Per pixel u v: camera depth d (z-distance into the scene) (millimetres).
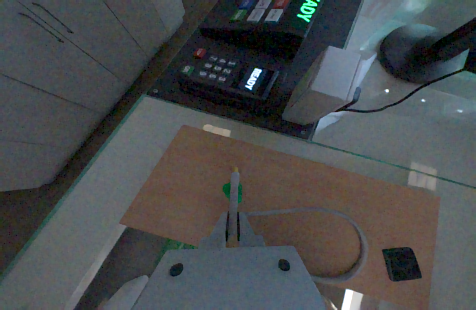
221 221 122
